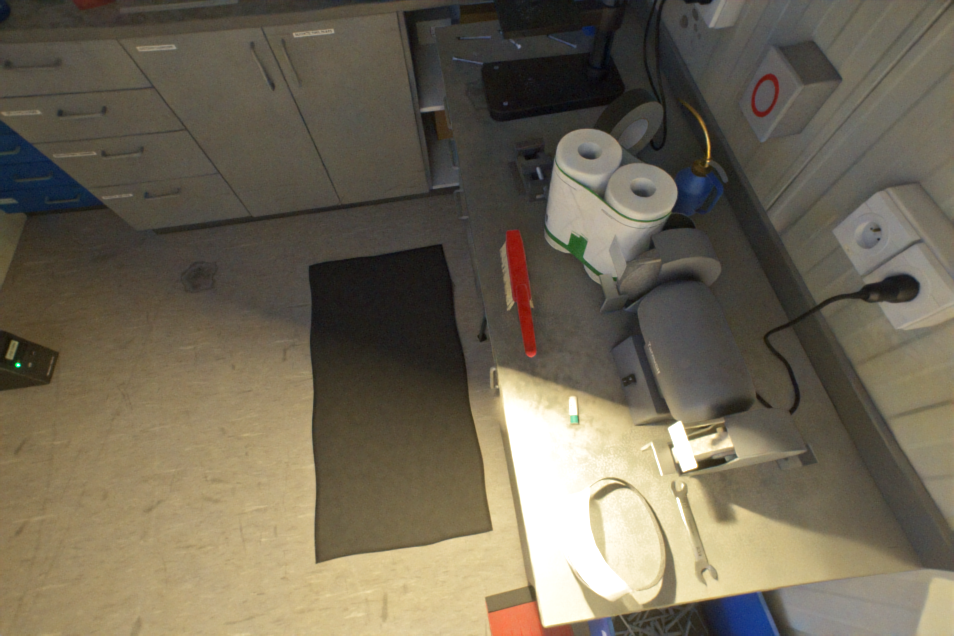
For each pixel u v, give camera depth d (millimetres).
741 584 673
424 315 1835
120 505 1558
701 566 680
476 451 1593
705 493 729
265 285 1928
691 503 723
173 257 2004
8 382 1686
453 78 1185
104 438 1661
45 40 1239
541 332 861
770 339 842
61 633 1408
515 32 928
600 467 751
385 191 1945
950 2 567
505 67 1152
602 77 1111
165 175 1697
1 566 1494
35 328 1867
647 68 1142
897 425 697
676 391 641
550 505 728
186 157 1640
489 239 957
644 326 708
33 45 1273
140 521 1534
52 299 1925
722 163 983
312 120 1580
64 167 1614
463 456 1587
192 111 1487
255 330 1836
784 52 732
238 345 1809
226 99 1466
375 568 1451
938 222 586
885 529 702
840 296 590
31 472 1617
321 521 1507
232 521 1524
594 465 753
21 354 1660
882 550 690
